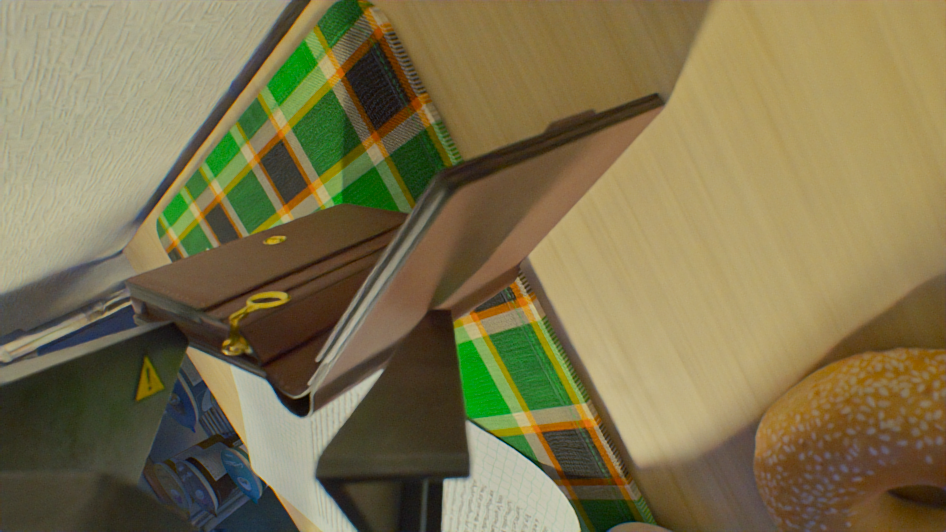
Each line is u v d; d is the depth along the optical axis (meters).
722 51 0.149
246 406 0.432
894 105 0.133
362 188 0.247
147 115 0.277
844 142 0.141
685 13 0.150
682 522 0.226
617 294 0.199
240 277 0.186
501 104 0.194
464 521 0.309
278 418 0.398
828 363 0.166
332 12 0.215
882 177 0.140
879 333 0.155
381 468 0.071
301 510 0.457
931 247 0.140
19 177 0.268
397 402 0.090
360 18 0.209
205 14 0.220
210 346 0.171
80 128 0.254
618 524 0.242
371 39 0.210
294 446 0.403
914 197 0.138
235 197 0.311
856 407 0.143
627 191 0.180
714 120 0.157
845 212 0.148
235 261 0.200
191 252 0.370
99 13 0.187
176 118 0.299
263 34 0.261
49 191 0.302
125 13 0.194
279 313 0.166
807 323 0.165
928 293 0.144
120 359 0.148
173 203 0.356
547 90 0.182
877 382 0.142
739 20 0.143
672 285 0.185
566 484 0.251
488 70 0.191
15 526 0.066
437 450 0.073
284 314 0.167
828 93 0.139
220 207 0.324
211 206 0.330
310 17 0.228
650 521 0.232
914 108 0.131
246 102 0.275
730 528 0.213
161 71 0.244
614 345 0.209
